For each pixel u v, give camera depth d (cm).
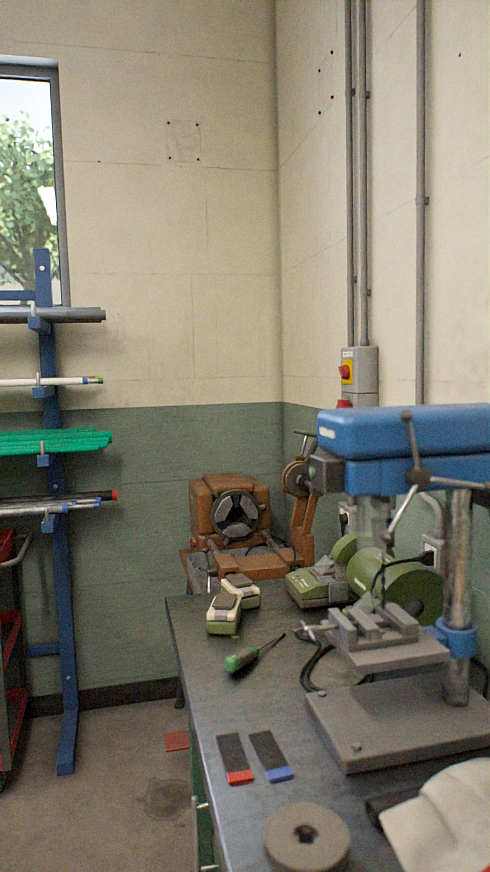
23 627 248.4
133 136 237.5
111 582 254.9
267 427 263.4
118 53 232.8
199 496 226.6
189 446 256.3
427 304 138.7
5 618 238.2
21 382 209.8
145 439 251.7
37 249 228.3
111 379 245.7
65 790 208.3
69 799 203.8
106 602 255.3
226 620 140.6
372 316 168.3
